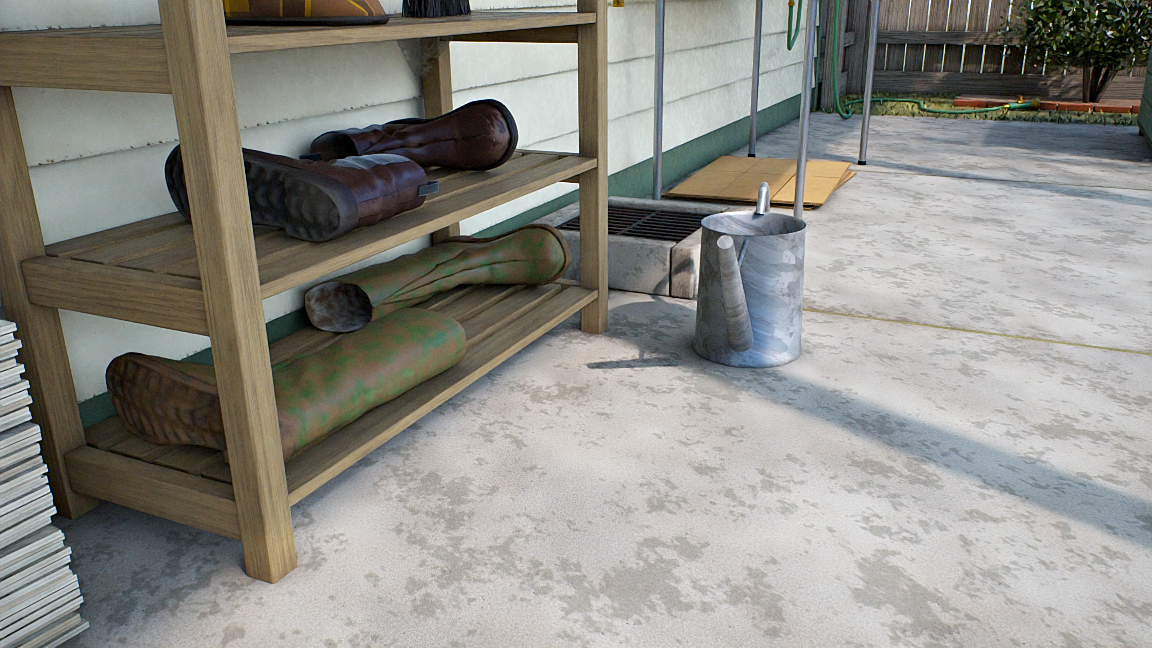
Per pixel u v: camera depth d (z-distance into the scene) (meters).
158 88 0.875
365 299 1.632
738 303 1.435
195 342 1.354
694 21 3.080
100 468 1.104
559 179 1.520
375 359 1.213
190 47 0.834
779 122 4.294
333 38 0.995
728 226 1.684
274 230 1.166
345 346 1.225
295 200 1.102
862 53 5.499
